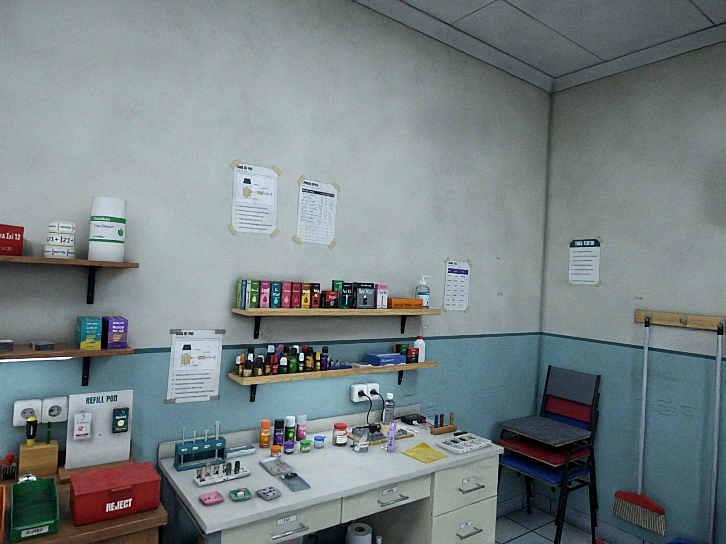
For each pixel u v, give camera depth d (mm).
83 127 1737
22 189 1634
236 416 2098
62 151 1700
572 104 3307
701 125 2671
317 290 2154
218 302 2042
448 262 2853
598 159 3138
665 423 2737
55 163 1689
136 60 1837
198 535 2008
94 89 1756
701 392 2603
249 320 2125
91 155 1754
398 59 2602
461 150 2905
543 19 2621
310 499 1634
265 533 1573
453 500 2068
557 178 3370
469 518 2131
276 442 2101
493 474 2223
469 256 2963
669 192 2785
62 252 1583
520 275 3268
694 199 2680
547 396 3249
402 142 2629
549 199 3412
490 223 3074
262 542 1567
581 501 3106
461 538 2048
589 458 2943
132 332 1846
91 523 1329
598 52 2953
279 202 2201
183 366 1960
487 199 3053
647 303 2850
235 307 2087
